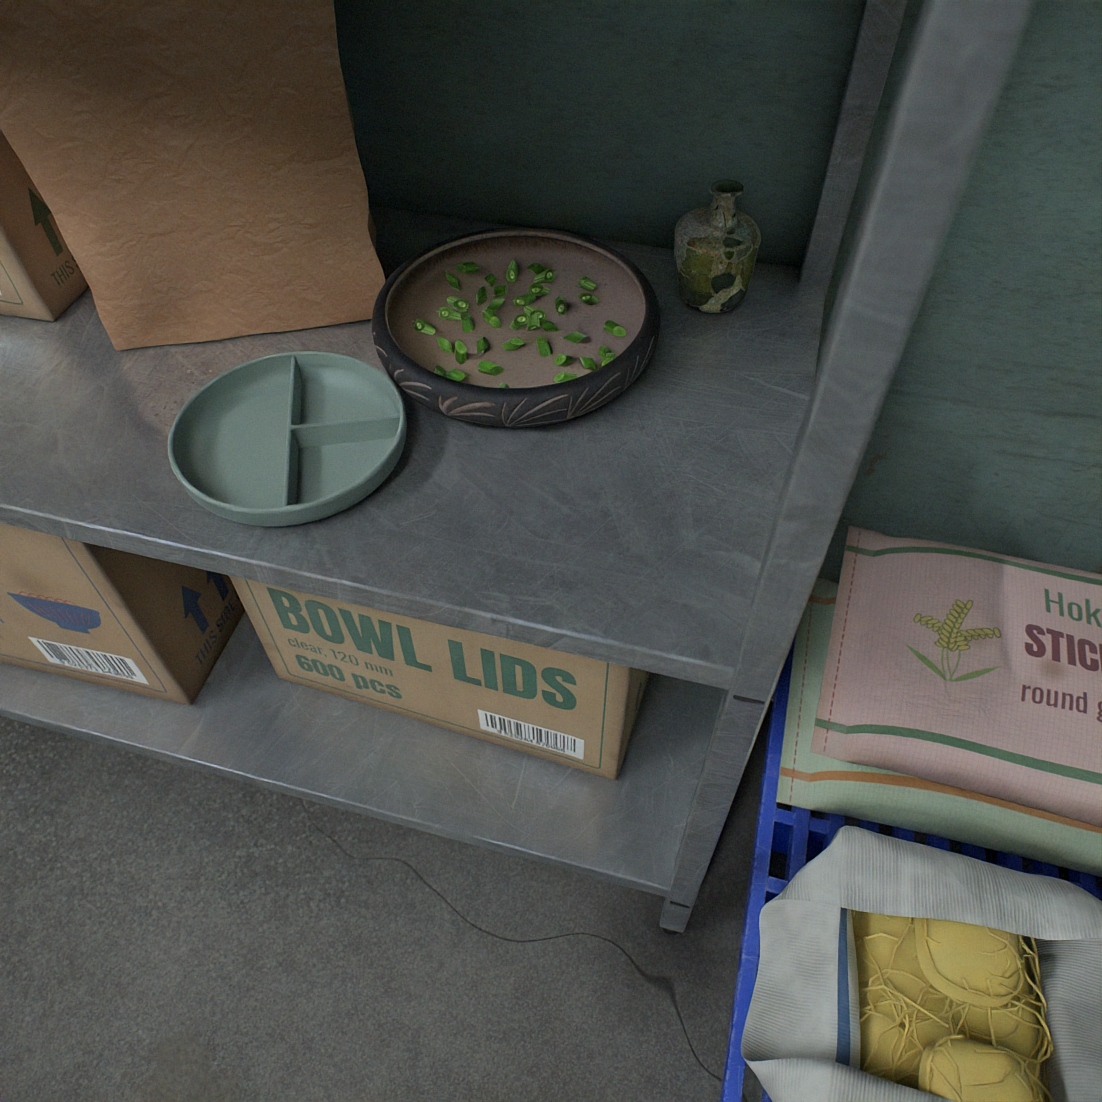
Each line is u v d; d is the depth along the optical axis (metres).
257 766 1.053
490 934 1.083
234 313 0.813
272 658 1.087
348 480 0.710
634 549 0.670
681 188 0.881
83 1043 1.011
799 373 0.798
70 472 0.725
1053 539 1.098
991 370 0.942
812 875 0.762
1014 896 0.720
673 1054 1.001
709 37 0.769
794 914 0.776
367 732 1.081
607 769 1.020
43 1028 1.021
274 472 0.716
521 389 0.711
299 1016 1.027
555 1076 0.988
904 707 0.938
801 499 0.460
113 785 1.209
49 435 0.752
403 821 1.021
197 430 0.742
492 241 0.870
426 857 1.144
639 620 0.629
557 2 0.781
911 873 0.744
